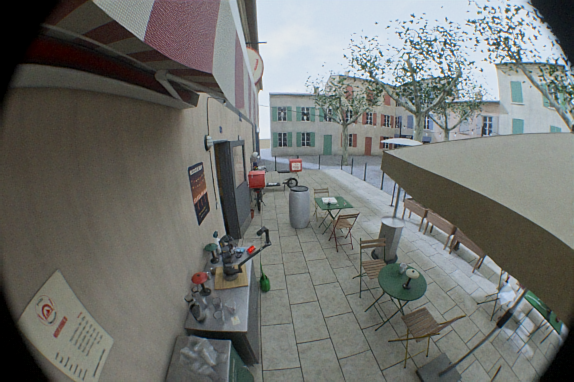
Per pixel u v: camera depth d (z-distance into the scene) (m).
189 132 1.447
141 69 0.545
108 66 0.318
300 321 1.915
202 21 0.101
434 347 1.198
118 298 0.466
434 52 3.473
